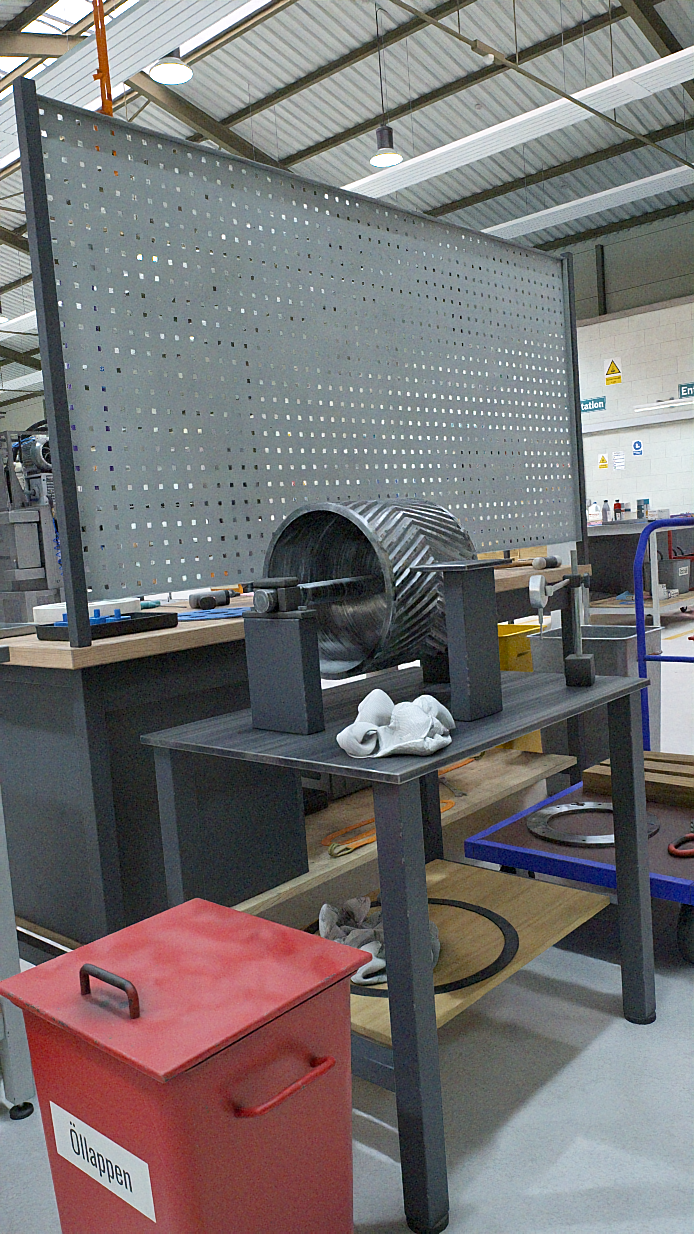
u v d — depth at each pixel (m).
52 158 1.766
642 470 15.169
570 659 1.877
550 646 3.435
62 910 2.075
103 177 1.846
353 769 1.380
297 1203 1.139
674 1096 1.697
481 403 2.795
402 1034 1.397
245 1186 1.074
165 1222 1.035
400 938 1.377
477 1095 1.744
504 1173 1.532
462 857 2.976
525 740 3.712
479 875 2.125
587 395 15.645
